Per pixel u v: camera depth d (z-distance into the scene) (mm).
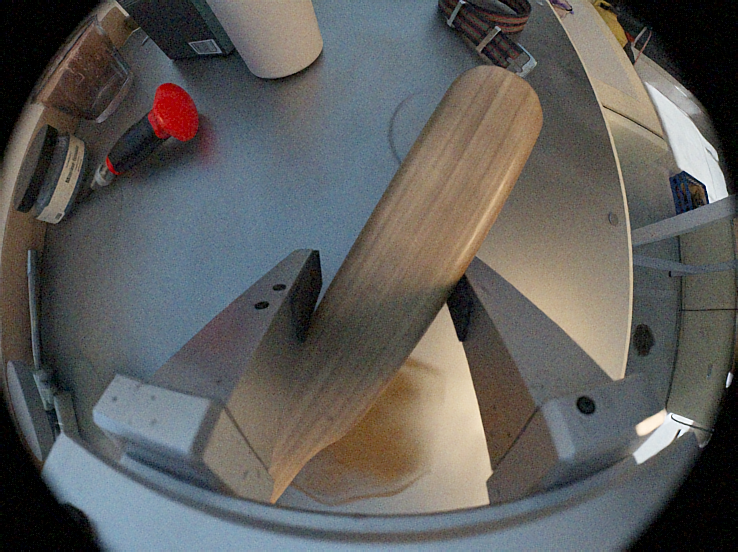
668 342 832
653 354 842
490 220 71
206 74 144
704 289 645
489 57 122
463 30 125
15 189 95
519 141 66
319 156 130
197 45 131
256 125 135
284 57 118
